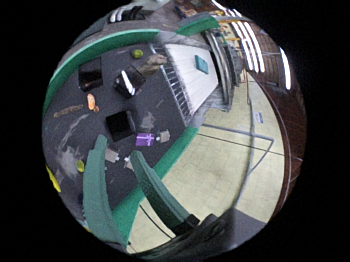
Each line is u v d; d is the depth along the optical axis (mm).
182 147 463
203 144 1477
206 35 291
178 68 469
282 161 367
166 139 406
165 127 428
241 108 1725
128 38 146
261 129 1026
